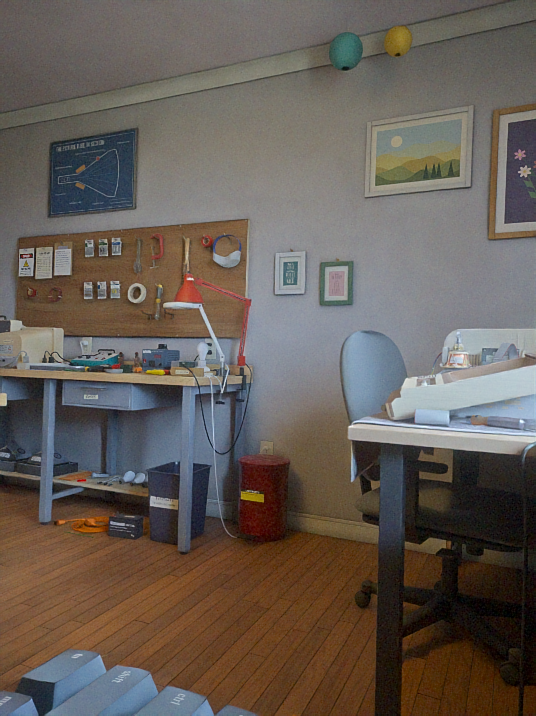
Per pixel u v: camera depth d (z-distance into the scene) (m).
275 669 1.545
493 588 2.163
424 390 1.101
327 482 2.752
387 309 2.644
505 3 2.402
